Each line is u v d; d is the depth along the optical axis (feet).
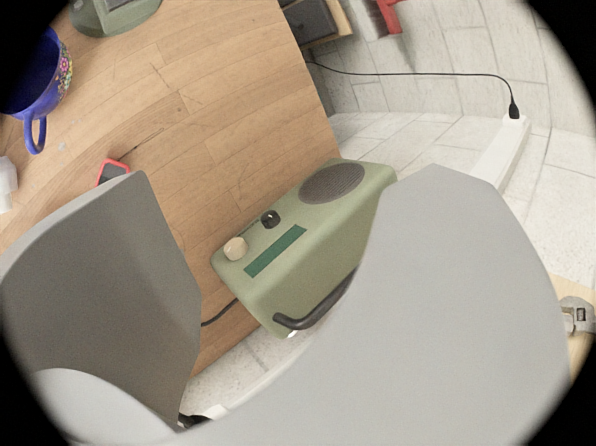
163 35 0.988
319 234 1.153
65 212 0.168
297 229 1.224
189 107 1.174
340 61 4.272
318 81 4.859
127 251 0.222
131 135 1.058
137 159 1.103
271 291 1.070
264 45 1.277
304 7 3.386
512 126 2.181
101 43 0.831
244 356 1.571
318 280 1.192
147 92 1.042
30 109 0.544
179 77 1.103
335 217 1.186
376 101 4.283
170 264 0.304
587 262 0.963
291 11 3.554
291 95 1.445
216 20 1.098
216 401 1.347
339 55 4.192
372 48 3.610
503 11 1.738
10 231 0.770
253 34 1.225
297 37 3.858
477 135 2.609
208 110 1.229
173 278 0.305
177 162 1.215
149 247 0.262
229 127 1.311
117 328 0.207
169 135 1.159
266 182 1.501
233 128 1.323
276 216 1.308
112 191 0.207
